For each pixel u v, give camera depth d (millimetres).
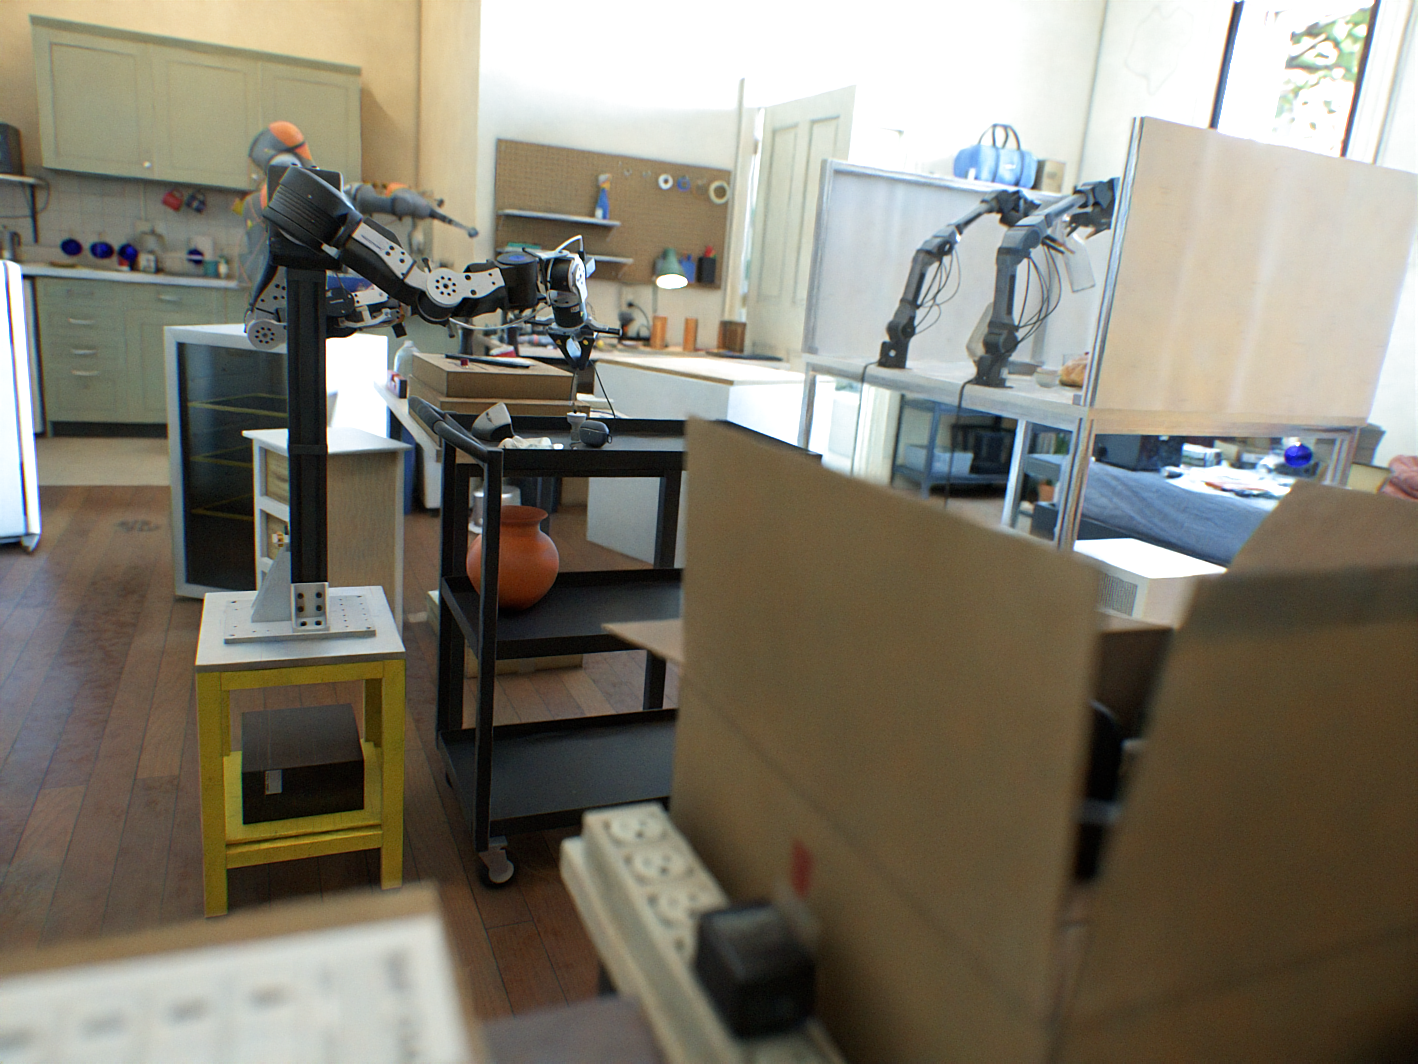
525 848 1988
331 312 1835
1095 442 4019
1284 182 2507
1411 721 381
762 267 5285
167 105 5506
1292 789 365
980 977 399
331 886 1816
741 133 5182
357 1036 317
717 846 629
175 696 2516
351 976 343
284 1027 318
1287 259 2594
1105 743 721
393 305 1887
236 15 5795
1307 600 330
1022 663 361
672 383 3845
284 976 340
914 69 5500
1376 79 4471
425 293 1527
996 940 388
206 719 1591
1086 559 328
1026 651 358
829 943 505
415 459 4904
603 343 4835
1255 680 334
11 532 3535
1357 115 4543
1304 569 324
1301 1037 429
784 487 515
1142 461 3869
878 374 3211
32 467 3545
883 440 6009
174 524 3137
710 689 632
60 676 2572
